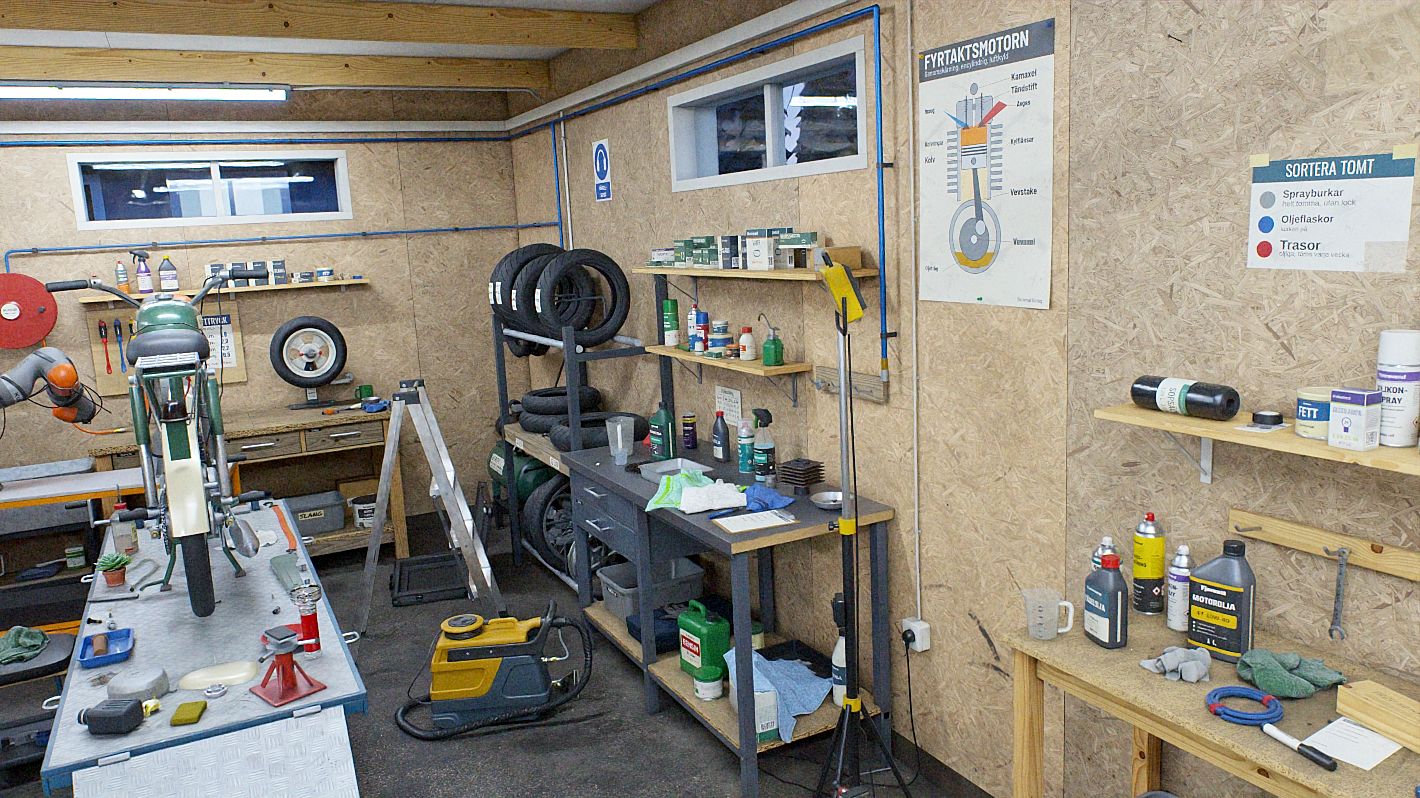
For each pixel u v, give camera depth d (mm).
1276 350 2006
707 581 4513
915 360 3003
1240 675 1876
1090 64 2320
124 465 4999
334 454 6039
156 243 5437
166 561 3575
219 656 2711
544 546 4877
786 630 3924
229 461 3272
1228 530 2151
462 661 3683
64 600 4415
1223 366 2114
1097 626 2067
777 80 3621
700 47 3881
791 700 3298
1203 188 2105
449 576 5399
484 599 4371
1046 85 2441
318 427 5399
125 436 5200
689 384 4428
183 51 4708
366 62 5082
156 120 5400
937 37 2761
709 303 4163
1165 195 2187
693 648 3567
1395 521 1844
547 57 5423
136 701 2333
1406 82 1738
